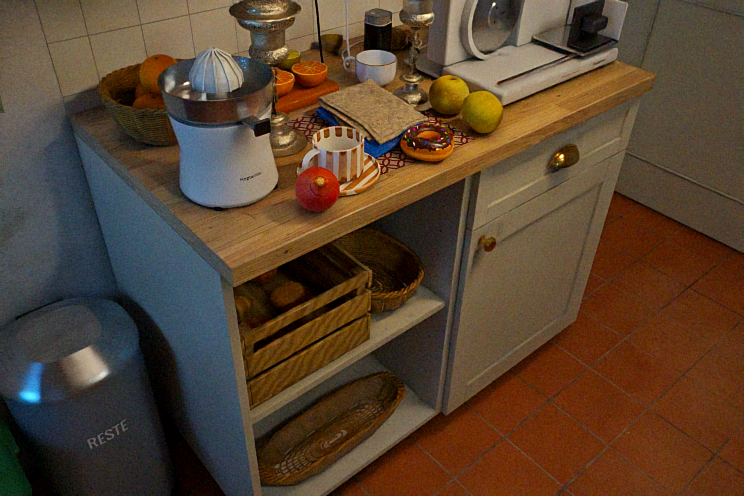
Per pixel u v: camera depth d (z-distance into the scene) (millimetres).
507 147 1258
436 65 1496
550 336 1959
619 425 1848
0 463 1197
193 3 1353
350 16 1638
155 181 1106
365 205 1065
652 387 1962
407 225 1497
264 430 1660
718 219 2517
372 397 1740
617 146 1628
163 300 1286
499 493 1669
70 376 1239
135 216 1206
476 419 1850
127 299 1536
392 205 1107
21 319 1356
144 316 1468
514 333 1788
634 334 2139
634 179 2728
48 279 1440
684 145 2506
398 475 1702
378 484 1679
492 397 1914
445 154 1167
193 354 1270
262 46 1080
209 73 955
